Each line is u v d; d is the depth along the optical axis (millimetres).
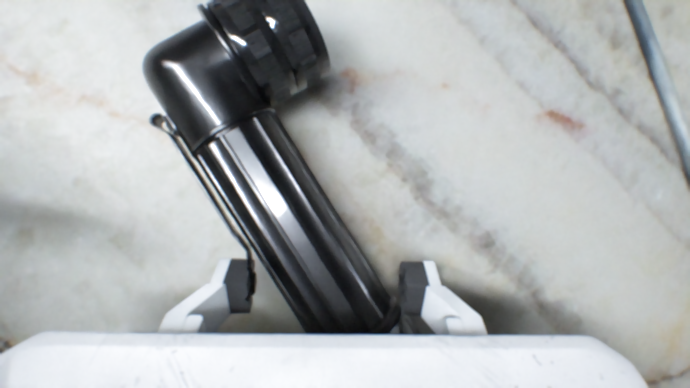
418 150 224
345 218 217
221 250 208
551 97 236
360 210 218
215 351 124
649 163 244
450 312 154
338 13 220
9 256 194
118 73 203
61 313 196
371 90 221
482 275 227
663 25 249
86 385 113
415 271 171
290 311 212
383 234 220
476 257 227
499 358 126
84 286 198
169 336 129
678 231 246
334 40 219
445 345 130
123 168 202
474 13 231
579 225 237
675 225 246
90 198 200
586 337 135
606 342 237
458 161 227
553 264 234
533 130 234
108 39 203
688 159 238
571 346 131
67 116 199
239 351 125
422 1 227
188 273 205
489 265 228
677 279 245
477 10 231
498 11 233
